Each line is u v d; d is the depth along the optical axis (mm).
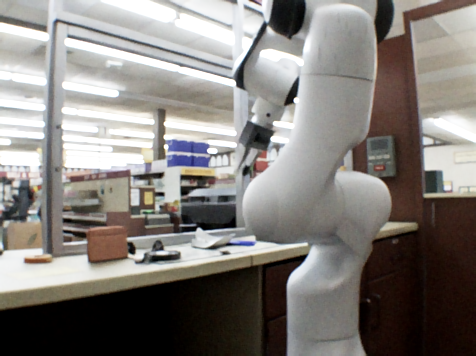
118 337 1293
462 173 13541
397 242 1778
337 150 535
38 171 27630
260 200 532
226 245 1274
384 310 1648
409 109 2039
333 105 530
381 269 1645
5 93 9030
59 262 944
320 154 535
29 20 3554
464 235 1807
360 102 534
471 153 13306
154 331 1396
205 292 1279
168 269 877
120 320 1304
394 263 1745
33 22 3590
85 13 3492
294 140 563
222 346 1215
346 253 573
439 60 4897
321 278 559
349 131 536
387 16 600
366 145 2215
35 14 3440
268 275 1120
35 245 2996
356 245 565
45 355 1113
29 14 3429
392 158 2057
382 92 2151
